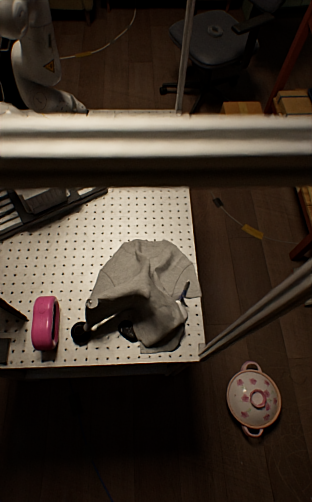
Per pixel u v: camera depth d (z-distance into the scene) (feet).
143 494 4.172
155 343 2.482
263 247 5.875
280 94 6.112
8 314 2.613
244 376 4.564
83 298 2.694
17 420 4.497
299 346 5.096
